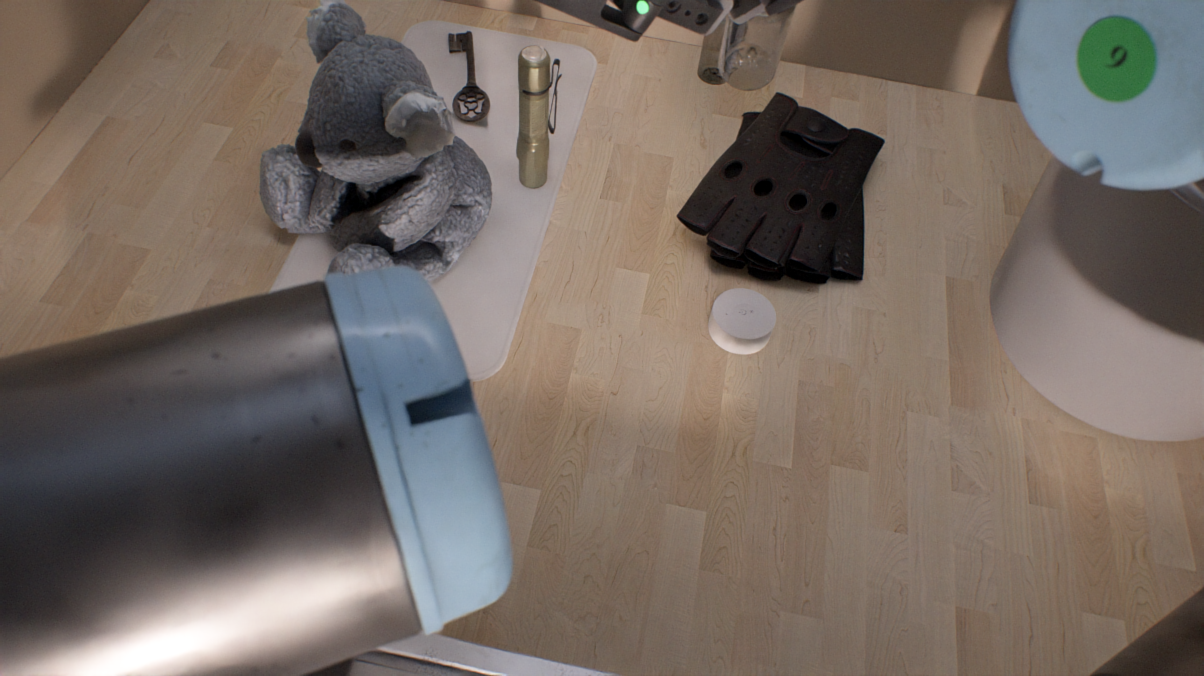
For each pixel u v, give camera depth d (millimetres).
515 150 842
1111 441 705
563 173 830
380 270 180
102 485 142
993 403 718
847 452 684
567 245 784
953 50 903
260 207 786
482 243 774
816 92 926
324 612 154
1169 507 675
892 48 914
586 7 362
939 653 600
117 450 144
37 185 784
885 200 842
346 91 617
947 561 638
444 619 173
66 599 139
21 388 150
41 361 157
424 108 598
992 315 756
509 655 541
